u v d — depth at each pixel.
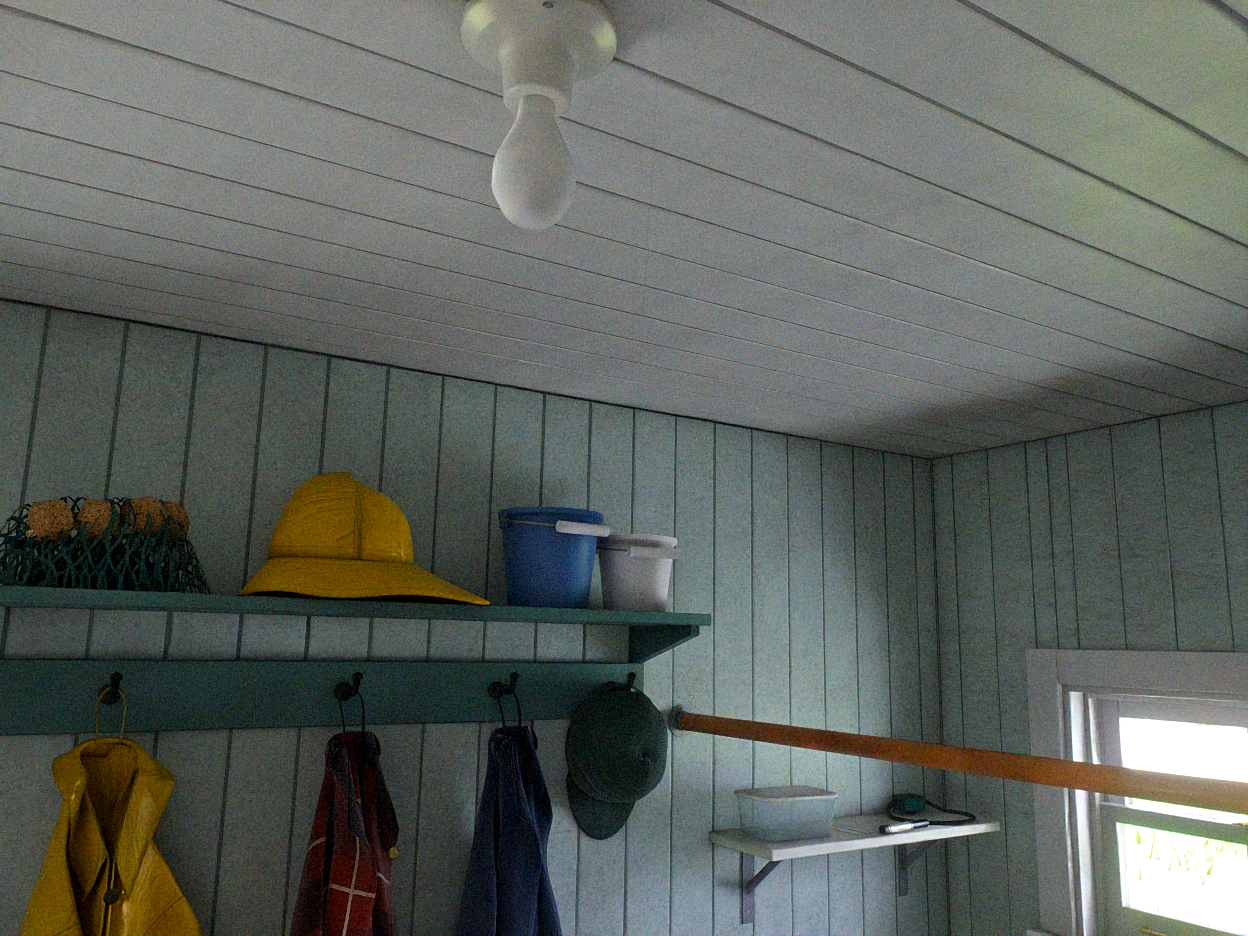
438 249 1.095
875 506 2.126
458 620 1.565
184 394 1.392
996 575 2.060
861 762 1.993
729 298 1.231
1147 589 1.779
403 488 1.548
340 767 1.312
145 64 0.748
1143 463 1.813
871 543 2.102
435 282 1.196
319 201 0.980
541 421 1.703
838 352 1.448
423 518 1.559
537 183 0.648
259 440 1.439
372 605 1.272
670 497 1.829
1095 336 1.350
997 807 1.994
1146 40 0.695
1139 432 1.827
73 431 1.308
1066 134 0.823
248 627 1.392
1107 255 1.074
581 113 0.805
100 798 1.211
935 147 0.849
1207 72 0.731
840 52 0.716
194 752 1.331
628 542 1.570
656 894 1.688
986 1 0.656
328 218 1.019
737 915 1.774
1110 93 0.762
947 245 1.054
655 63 0.734
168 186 0.954
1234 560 1.657
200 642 1.355
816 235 1.036
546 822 1.503
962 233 1.023
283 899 1.365
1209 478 1.708
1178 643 1.722
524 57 0.666
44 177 0.941
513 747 1.431
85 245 1.104
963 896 2.039
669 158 0.878
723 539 1.884
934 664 2.154
